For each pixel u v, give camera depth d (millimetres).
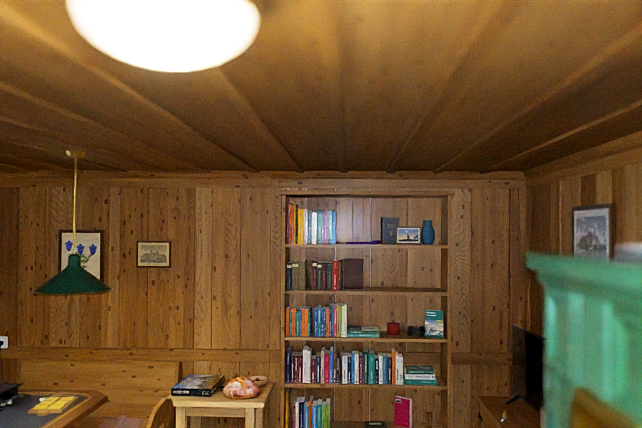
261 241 4351
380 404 4304
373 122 2354
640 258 1235
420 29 1260
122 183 4396
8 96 1859
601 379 1212
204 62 1119
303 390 4327
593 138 2724
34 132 2558
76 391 3861
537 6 1127
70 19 1214
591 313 1264
